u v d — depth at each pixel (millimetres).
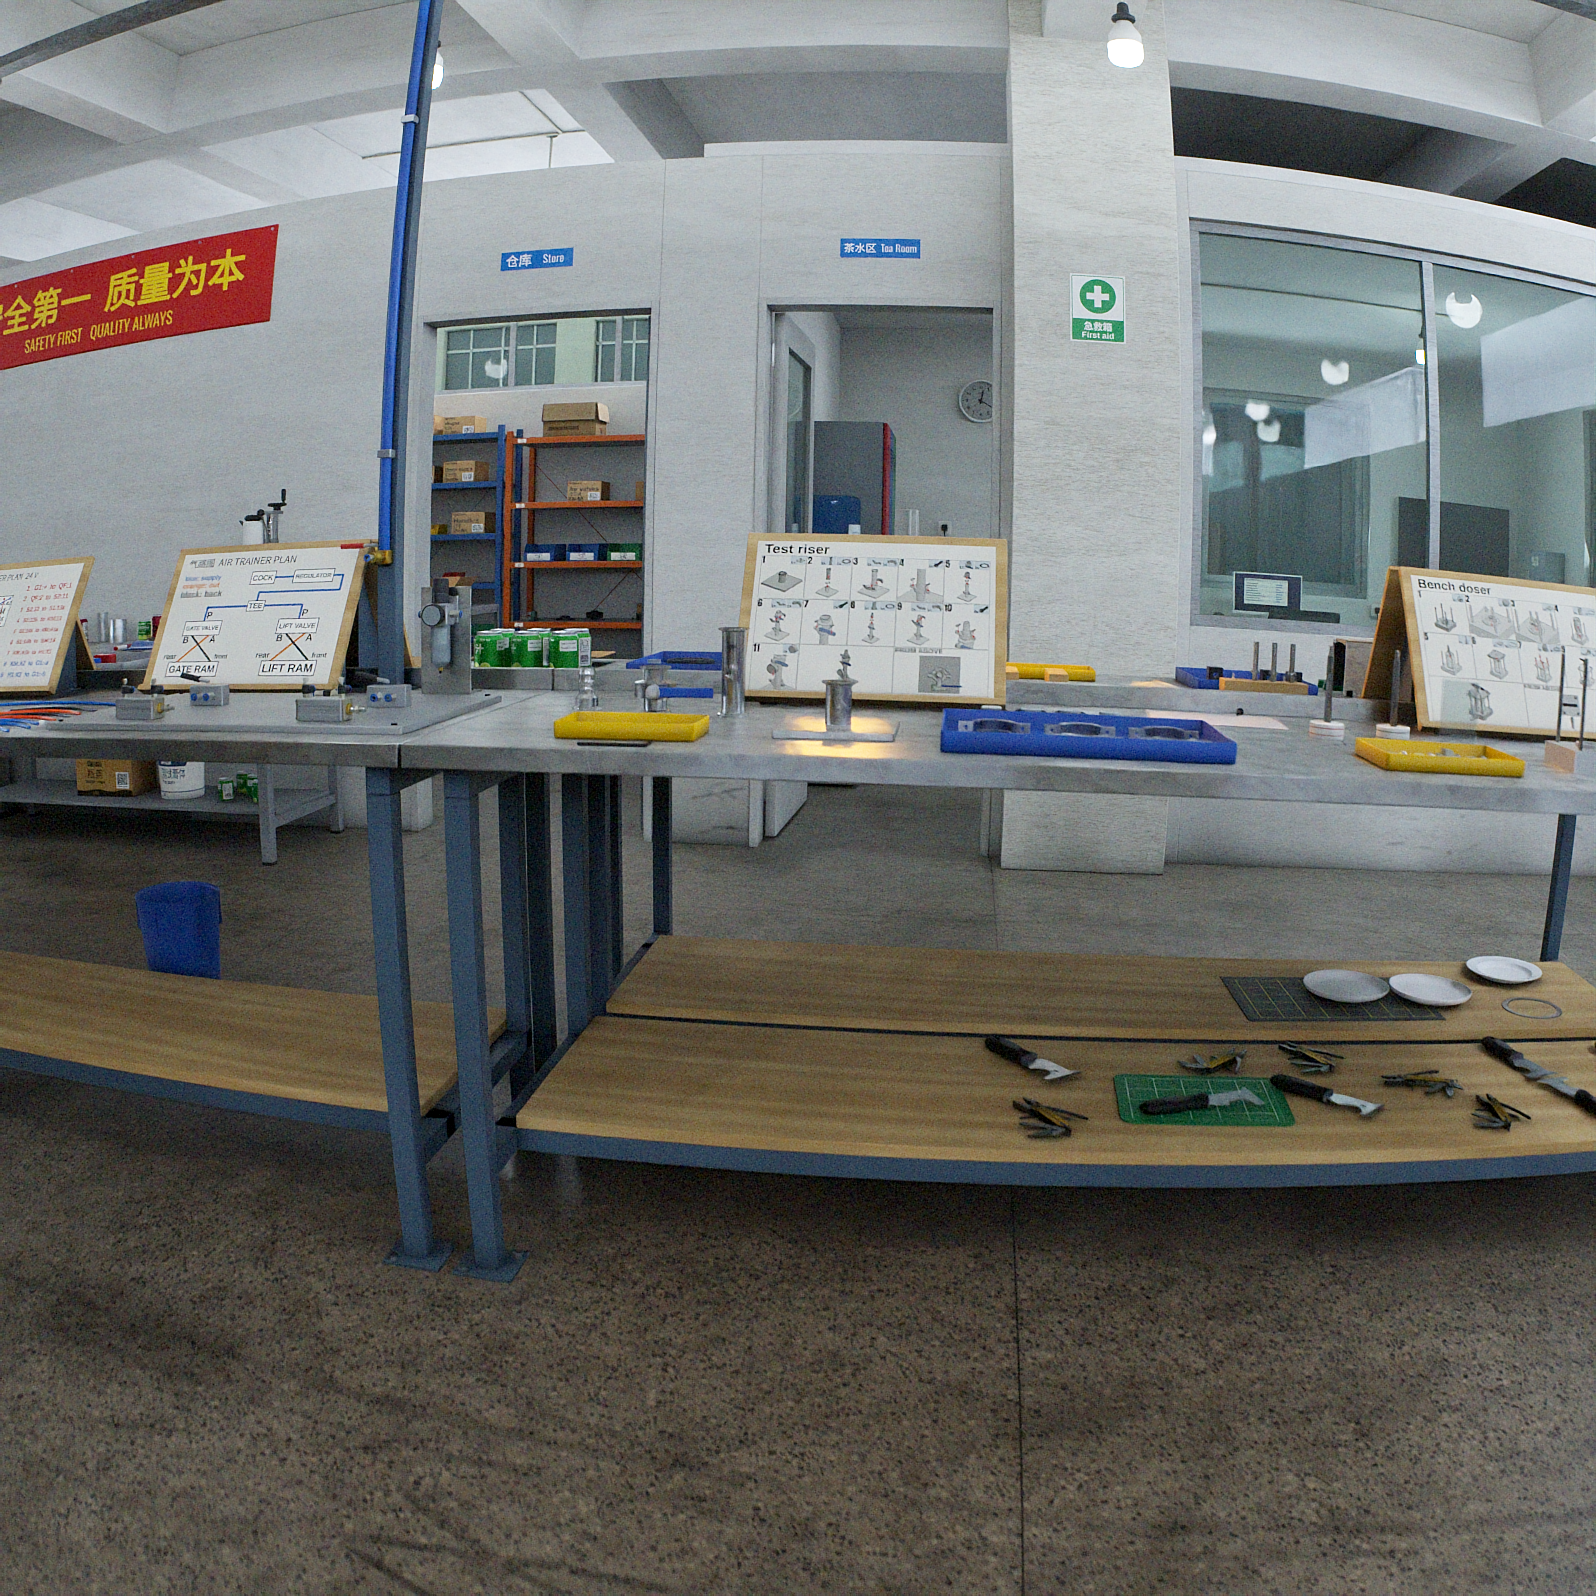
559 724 1868
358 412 5073
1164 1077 2317
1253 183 4520
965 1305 1972
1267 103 5699
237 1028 2424
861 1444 1611
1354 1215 2202
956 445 8875
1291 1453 1528
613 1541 1389
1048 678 2707
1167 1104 2144
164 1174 2233
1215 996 2773
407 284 2366
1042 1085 2298
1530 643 2217
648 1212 2266
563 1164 2440
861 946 3132
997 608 2325
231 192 7261
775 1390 1737
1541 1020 2539
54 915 3888
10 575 2588
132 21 3305
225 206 7571
